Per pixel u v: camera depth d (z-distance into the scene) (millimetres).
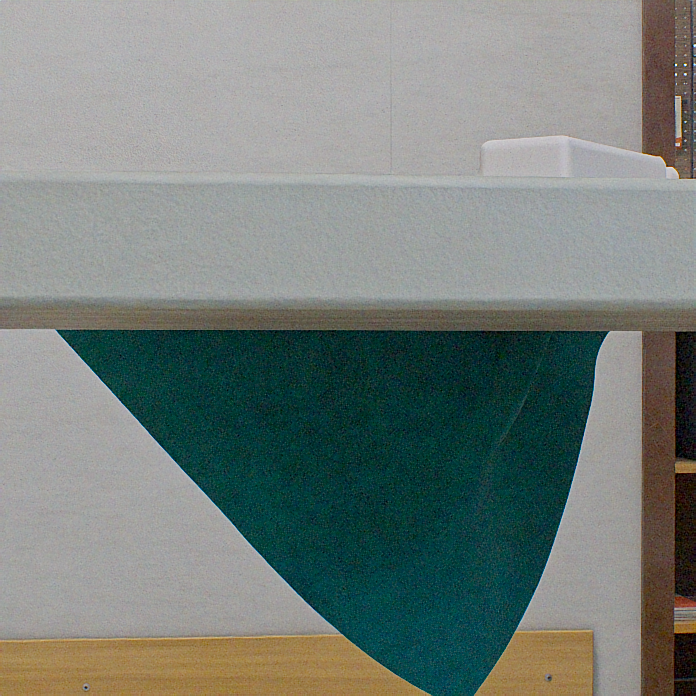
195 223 343
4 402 1772
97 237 341
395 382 796
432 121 1825
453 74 1828
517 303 352
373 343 797
